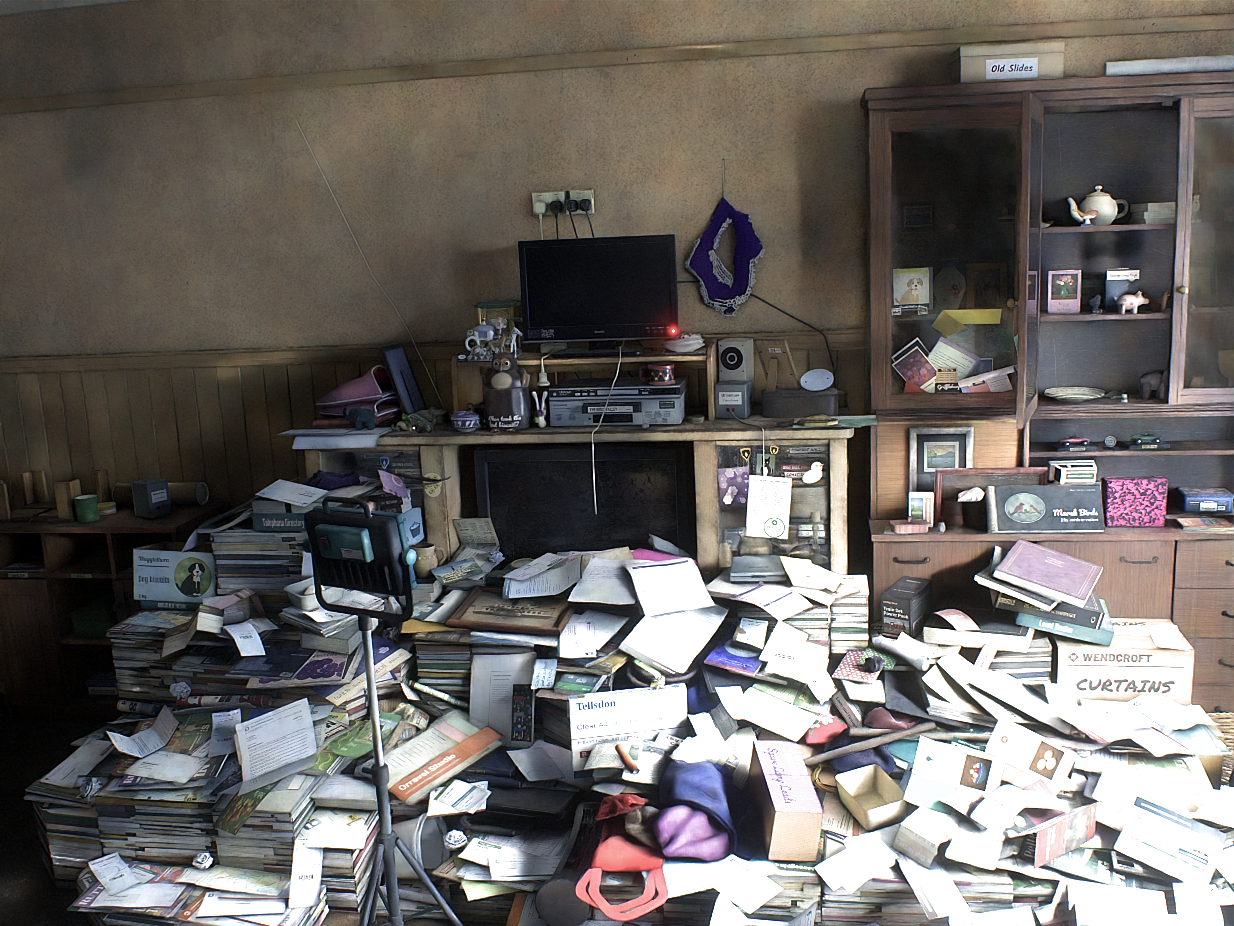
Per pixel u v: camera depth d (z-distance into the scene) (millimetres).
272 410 4365
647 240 3747
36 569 4236
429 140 4071
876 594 3710
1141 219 3589
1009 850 2637
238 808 2952
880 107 3537
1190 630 3576
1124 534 3532
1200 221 3557
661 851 2749
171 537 4513
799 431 3528
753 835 2782
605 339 3835
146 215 4296
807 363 4015
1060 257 3792
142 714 3636
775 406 3720
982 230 3603
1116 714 3157
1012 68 3492
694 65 3878
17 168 4339
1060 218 3766
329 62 4069
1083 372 3856
